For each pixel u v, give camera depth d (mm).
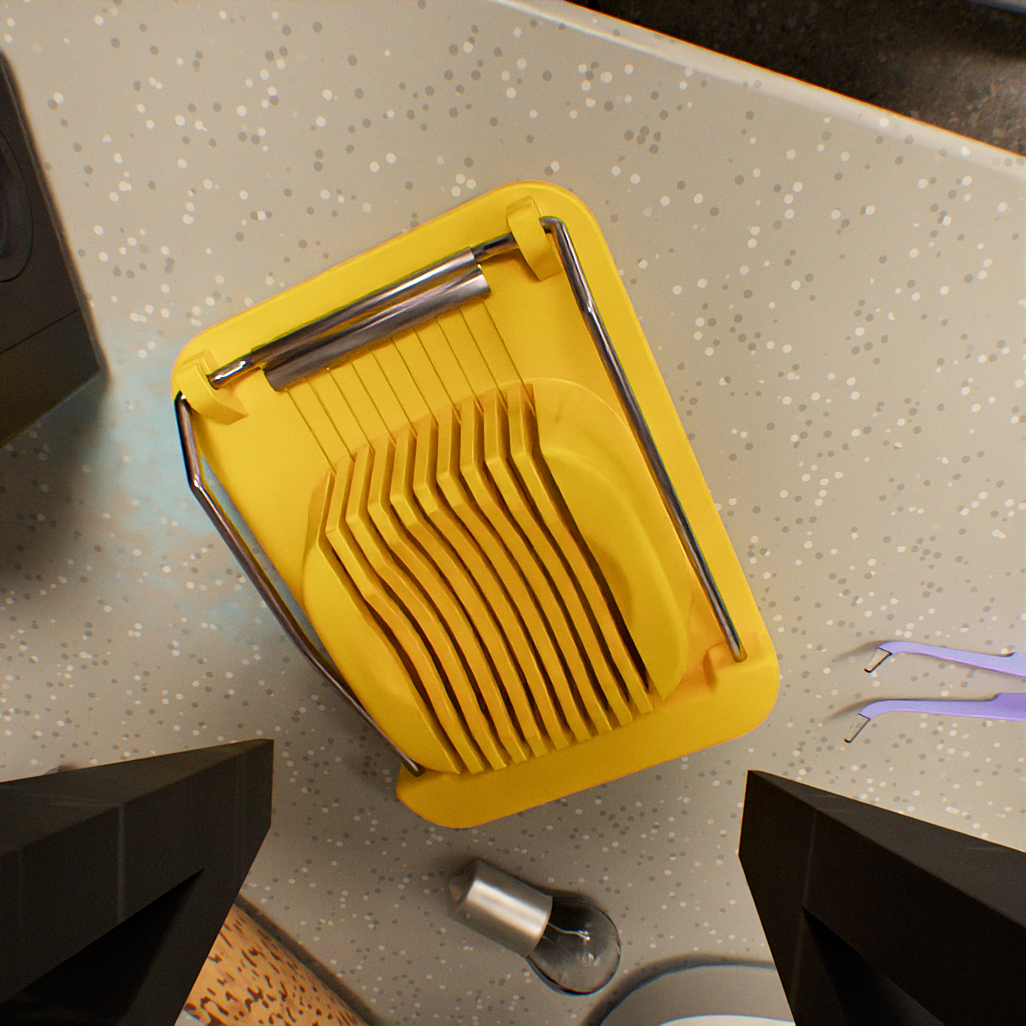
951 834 85
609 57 173
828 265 188
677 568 198
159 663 232
